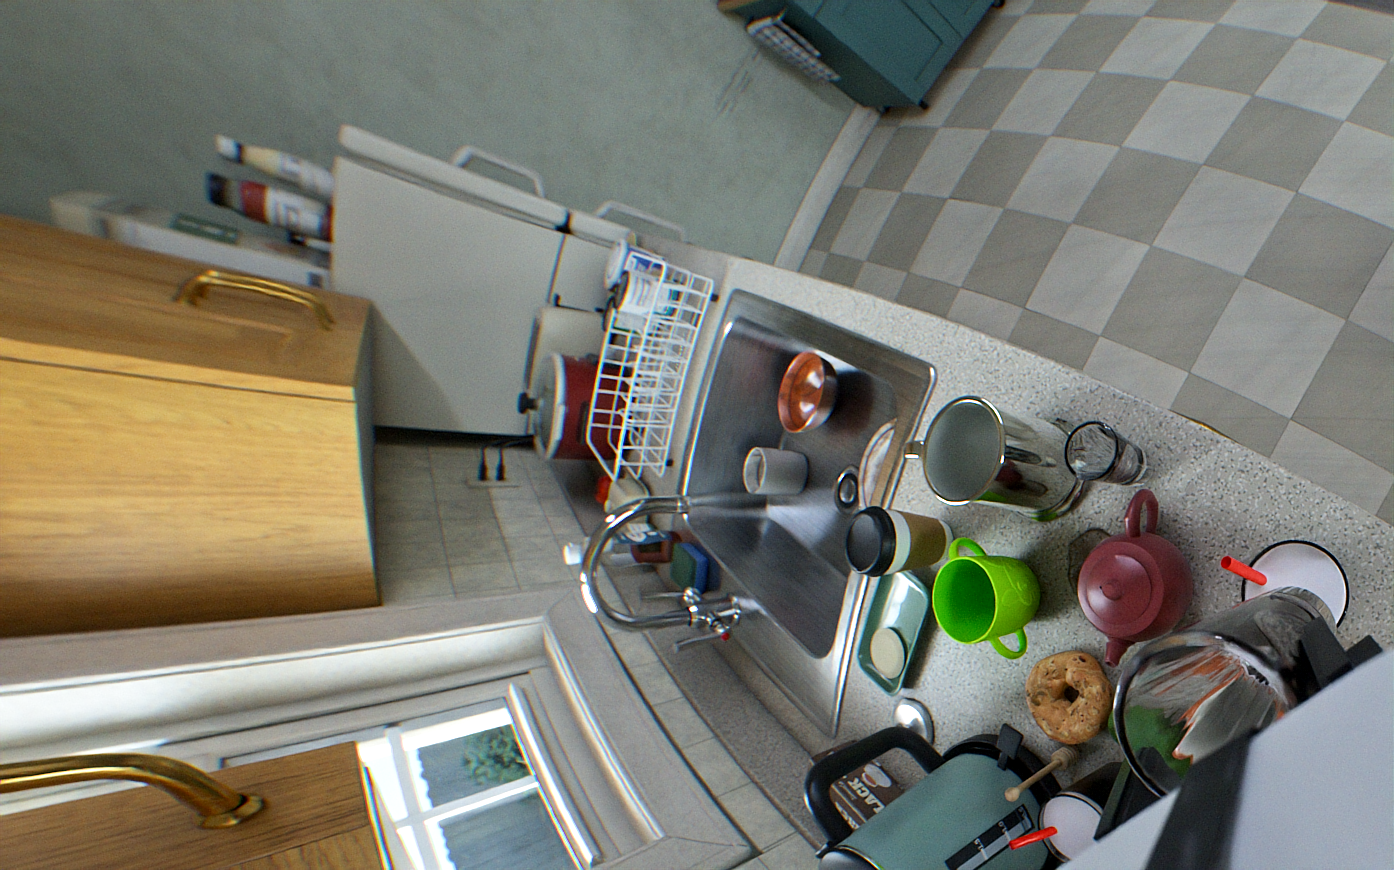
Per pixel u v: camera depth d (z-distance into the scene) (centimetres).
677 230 69.9
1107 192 122.0
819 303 49.0
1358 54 98.4
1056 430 42.7
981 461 43.3
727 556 62.7
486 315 37.8
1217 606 46.5
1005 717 53.2
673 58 52.9
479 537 38.2
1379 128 104.3
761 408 67.5
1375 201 110.3
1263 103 107.9
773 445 73.9
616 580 57.6
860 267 141.5
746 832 46.9
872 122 126.3
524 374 49.5
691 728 51.7
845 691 58.2
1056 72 113.9
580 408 49.8
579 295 55.1
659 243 54.9
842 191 136.6
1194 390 130.2
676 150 72.9
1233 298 123.2
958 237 132.8
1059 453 42.1
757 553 68.1
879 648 54.0
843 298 48.1
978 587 48.2
